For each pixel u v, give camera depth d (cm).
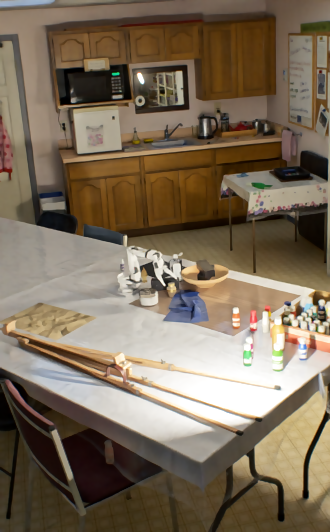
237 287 377.2
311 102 653.2
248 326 329.1
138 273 375.7
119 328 336.2
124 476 271.2
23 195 742.5
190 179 716.9
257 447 362.0
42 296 382.5
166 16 719.7
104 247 459.6
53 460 255.9
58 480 261.0
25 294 387.0
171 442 242.9
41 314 358.3
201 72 717.7
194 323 336.1
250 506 318.9
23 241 483.9
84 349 310.7
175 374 289.3
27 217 750.8
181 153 705.3
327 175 624.2
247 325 330.3
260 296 363.2
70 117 721.0
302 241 681.8
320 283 574.1
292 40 677.8
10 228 517.6
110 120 688.0
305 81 660.3
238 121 771.9
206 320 338.3
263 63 725.8
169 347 313.4
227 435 244.9
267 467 345.6
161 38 694.1
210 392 273.7
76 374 294.5
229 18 734.9
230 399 267.7
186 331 328.2
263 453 356.8
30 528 313.9
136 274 373.8
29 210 749.0
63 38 673.2
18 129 720.3
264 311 344.6
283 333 299.3
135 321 343.0
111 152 698.6
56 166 741.7
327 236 579.7
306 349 292.2
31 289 393.6
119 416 261.0
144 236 729.7
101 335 329.9
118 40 685.7
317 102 640.3
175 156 704.8
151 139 740.8
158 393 275.4
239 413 255.3
